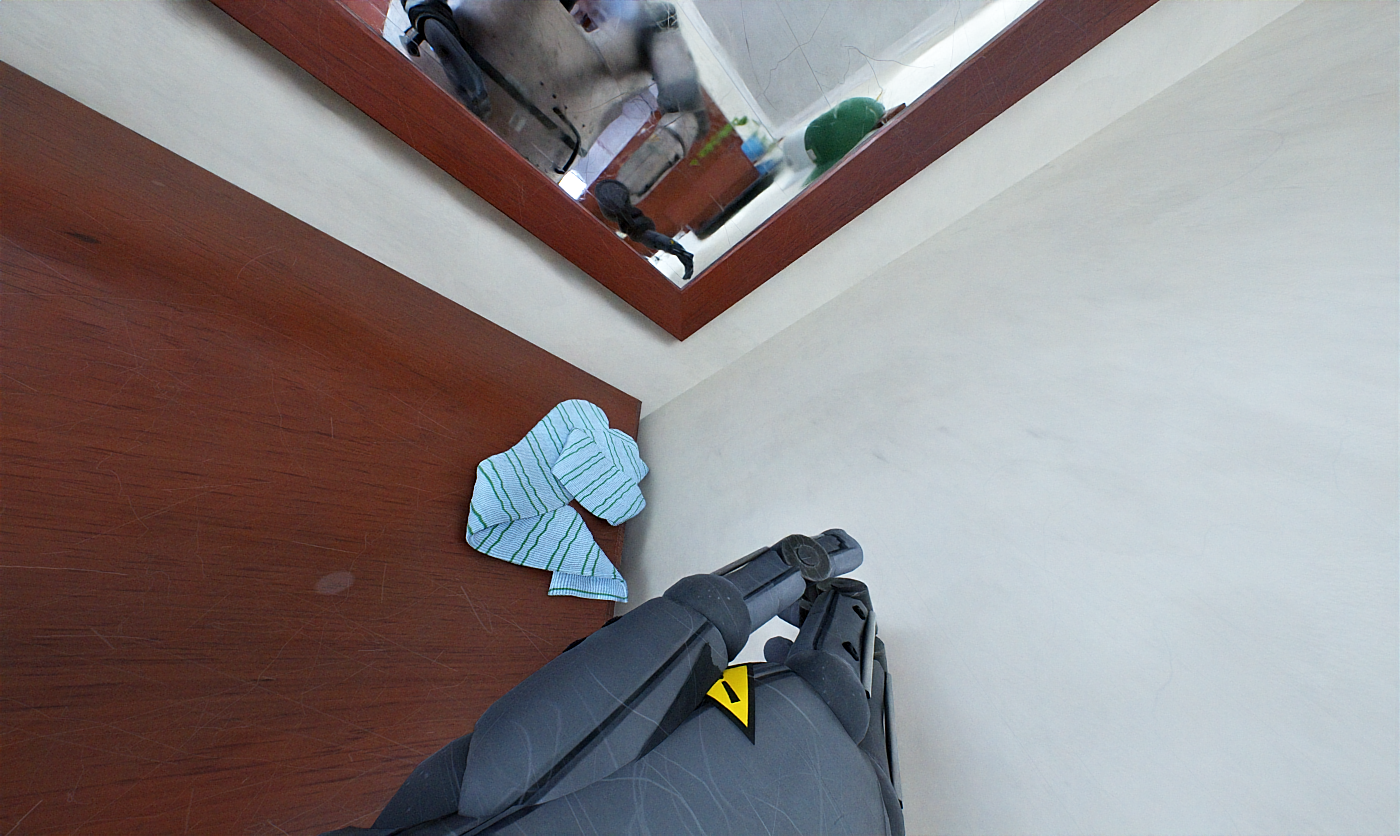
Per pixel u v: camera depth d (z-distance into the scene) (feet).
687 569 0.882
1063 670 0.399
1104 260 0.715
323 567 0.512
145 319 0.568
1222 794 0.300
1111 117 0.983
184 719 0.362
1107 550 0.440
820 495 0.774
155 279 0.617
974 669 0.444
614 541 0.932
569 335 1.371
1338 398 0.403
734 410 1.262
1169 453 0.463
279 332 0.703
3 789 0.289
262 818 0.354
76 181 0.638
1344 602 0.322
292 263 0.837
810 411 0.988
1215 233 0.612
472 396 0.940
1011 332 0.741
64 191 0.614
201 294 0.652
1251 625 0.344
